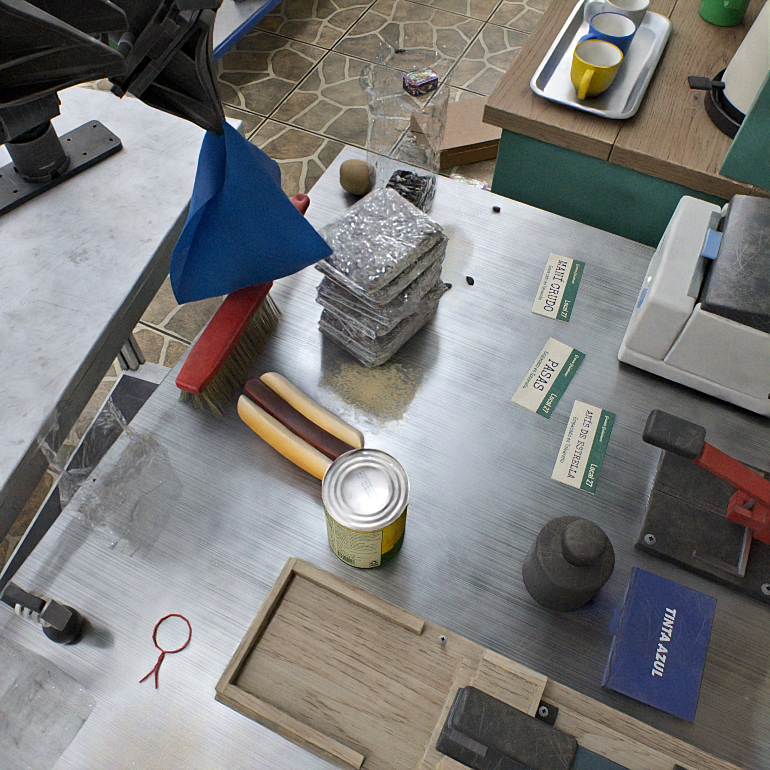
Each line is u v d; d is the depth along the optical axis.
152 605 0.628
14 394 0.706
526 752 0.478
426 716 0.576
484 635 0.618
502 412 0.743
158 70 0.534
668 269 0.703
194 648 0.608
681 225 0.737
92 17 0.435
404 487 0.587
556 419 0.740
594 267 0.857
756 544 0.653
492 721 0.487
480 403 0.749
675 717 0.580
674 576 0.649
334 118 2.340
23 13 0.368
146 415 0.735
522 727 0.486
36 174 0.854
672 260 0.709
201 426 0.729
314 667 0.596
